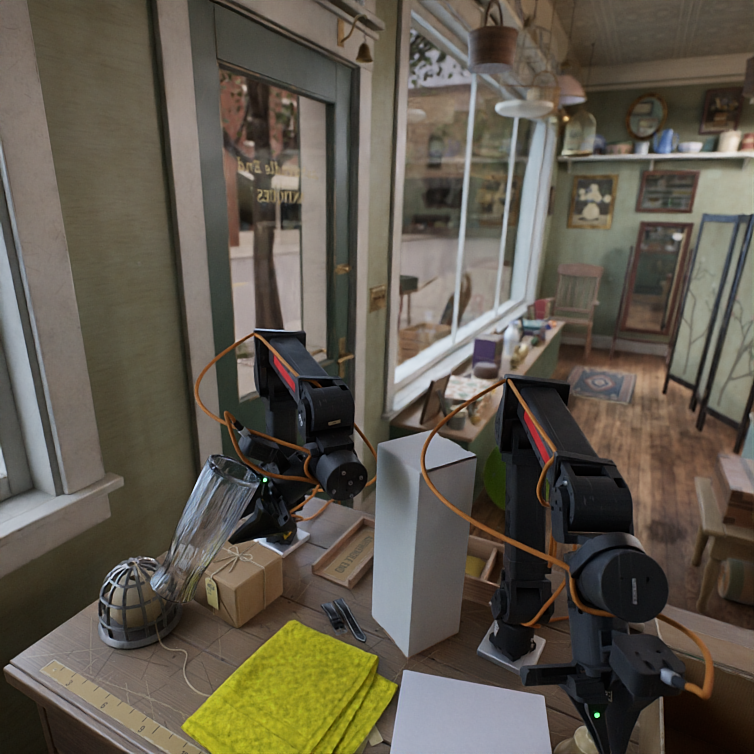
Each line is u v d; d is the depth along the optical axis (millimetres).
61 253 1058
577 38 4751
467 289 5616
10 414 1123
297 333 923
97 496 1200
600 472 581
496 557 1047
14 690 1154
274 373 934
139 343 1290
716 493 2267
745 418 3627
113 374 1239
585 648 522
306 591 973
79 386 1144
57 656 822
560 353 6251
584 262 6371
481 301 9705
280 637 845
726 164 5479
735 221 4030
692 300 4525
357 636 868
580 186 6146
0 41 899
